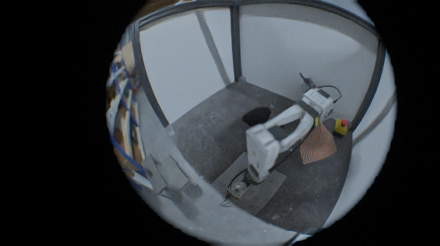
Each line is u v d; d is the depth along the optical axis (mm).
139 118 1670
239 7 499
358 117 367
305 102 202
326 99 191
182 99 530
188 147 415
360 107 362
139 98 2321
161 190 472
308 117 184
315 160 359
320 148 393
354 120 399
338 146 385
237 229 534
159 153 1171
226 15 511
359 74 314
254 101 645
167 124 450
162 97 422
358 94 357
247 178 262
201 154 397
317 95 202
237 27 581
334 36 319
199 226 473
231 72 764
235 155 404
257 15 481
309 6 299
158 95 399
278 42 515
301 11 344
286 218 193
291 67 550
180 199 724
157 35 274
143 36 213
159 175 586
